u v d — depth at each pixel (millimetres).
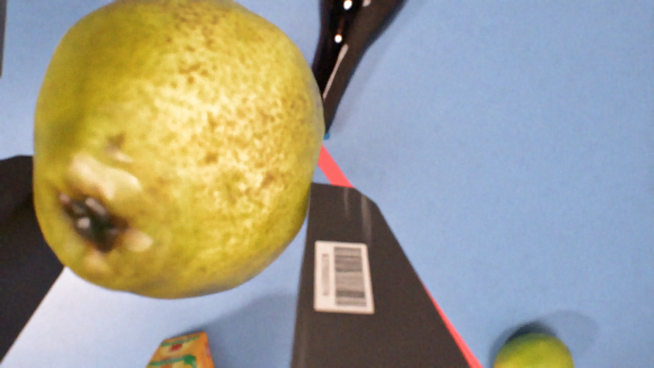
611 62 389
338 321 74
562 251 408
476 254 402
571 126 393
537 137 392
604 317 420
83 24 83
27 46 351
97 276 78
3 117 357
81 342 385
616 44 387
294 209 98
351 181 385
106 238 75
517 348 380
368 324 74
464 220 397
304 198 102
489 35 378
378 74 375
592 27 384
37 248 97
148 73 73
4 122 357
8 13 347
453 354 72
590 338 421
